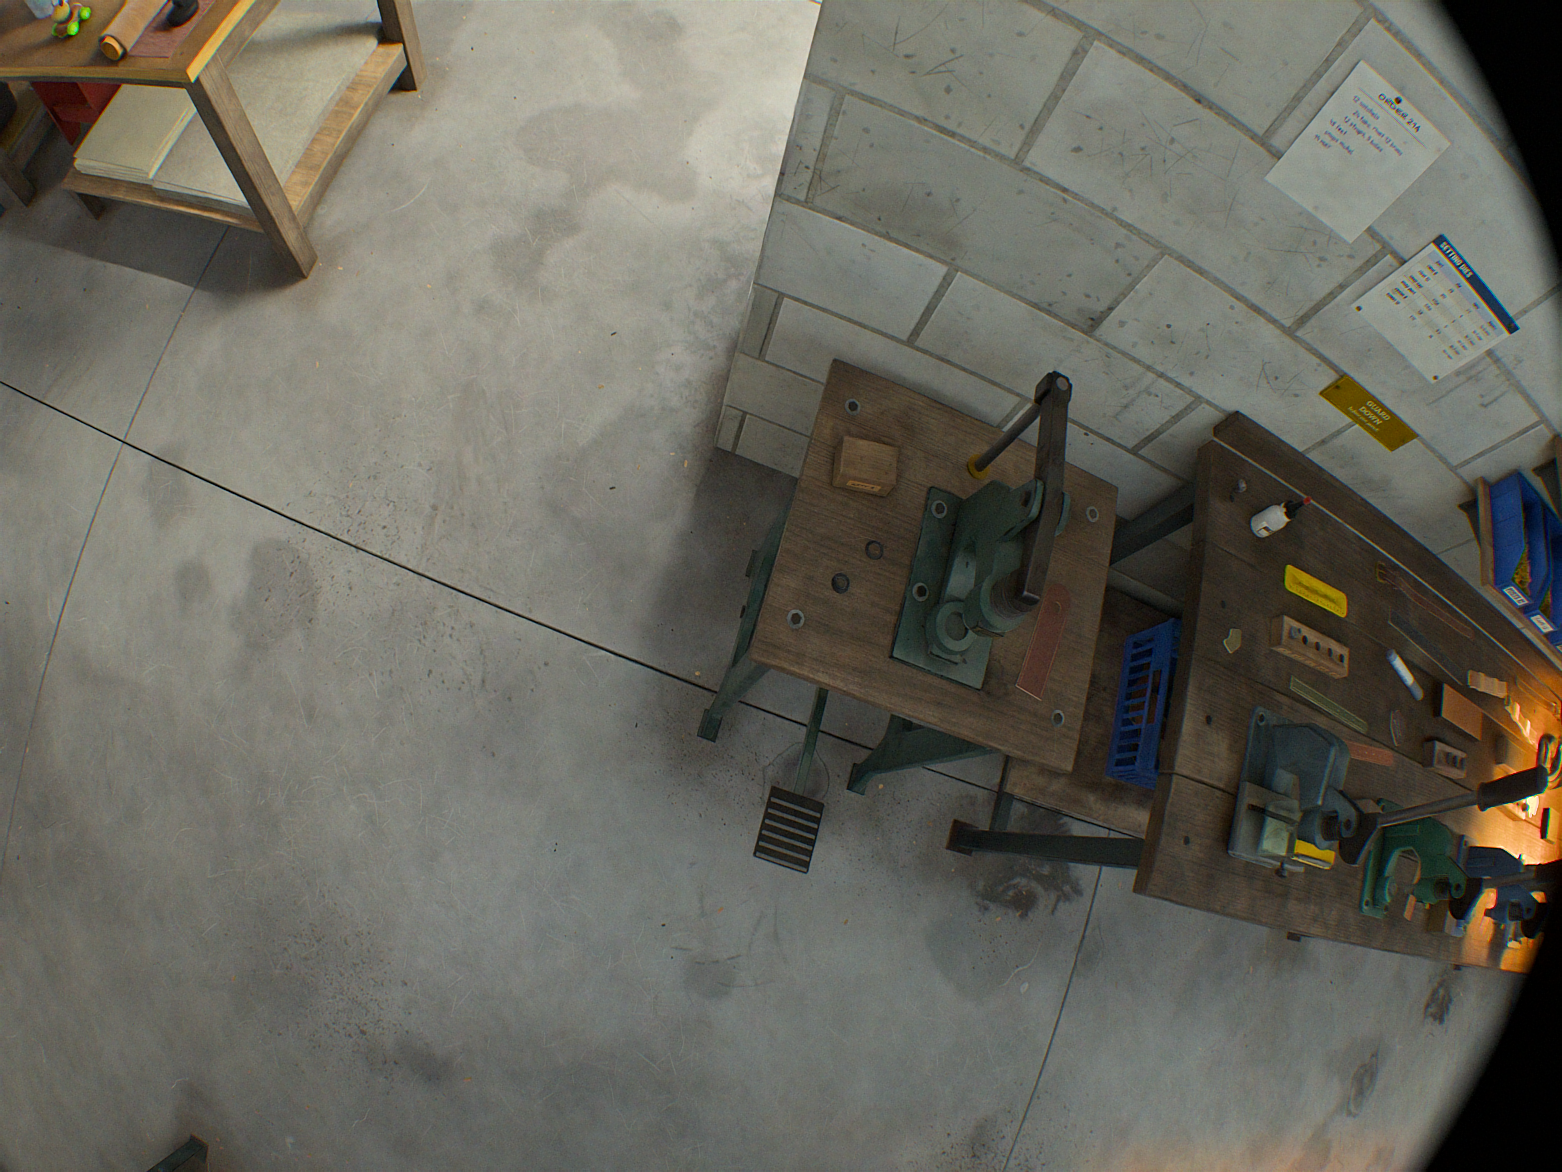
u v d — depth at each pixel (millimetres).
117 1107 1420
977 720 936
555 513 1875
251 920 1601
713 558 1884
